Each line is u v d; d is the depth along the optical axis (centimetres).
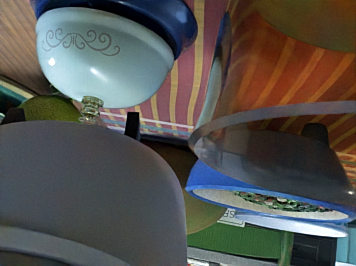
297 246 194.1
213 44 21.4
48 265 6.0
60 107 30.3
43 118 29.3
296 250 189.2
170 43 20.1
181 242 9.9
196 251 192.0
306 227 49.1
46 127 10.6
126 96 18.5
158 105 32.6
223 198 36.5
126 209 9.0
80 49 16.8
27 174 9.0
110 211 8.7
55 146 9.9
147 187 10.0
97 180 9.3
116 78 17.4
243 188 26.1
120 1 16.7
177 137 41.3
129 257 8.0
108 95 18.3
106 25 16.7
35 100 30.3
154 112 34.6
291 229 49.9
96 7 18.2
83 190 8.9
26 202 8.3
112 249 7.9
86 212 8.4
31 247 6.1
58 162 9.4
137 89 18.3
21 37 25.5
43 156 9.5
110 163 9.9
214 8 18.2
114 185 9.4
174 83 27.5
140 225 8.9
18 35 25.3
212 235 101.2
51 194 8.6
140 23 18.9
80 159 9.7
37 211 8.2
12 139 10.0
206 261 198.9
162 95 30.2
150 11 17.2
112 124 41.1
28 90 35.2
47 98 30.6
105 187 9.2
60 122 11.0
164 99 31.0
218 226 101.7
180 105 31.7
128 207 9.1
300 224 49.5
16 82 34.2
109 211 8.7
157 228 9.2
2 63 30.7
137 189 9.7
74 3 18.1
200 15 19.0
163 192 10.3
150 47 17.6
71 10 16.8
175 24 18.2
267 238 99.6
